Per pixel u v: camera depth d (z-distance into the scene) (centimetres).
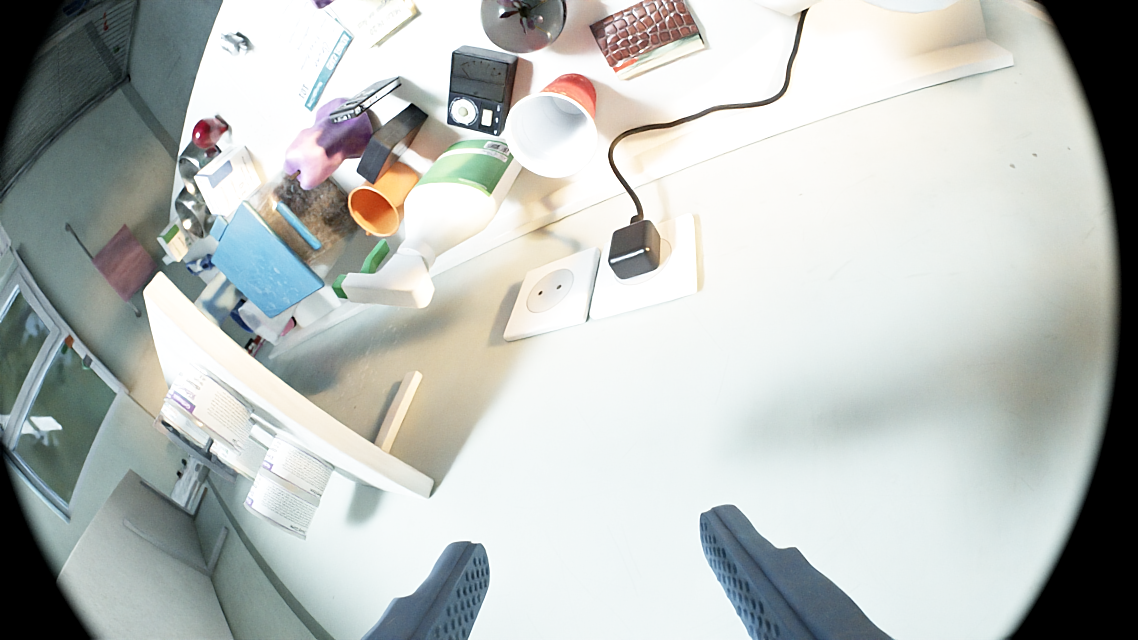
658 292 26.8
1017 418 7.9
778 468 15.4
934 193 17.2
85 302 115.0
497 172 40.4
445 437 31.6
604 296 30.0
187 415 18.2
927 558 8.1
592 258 34.5
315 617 24.1
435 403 35.9
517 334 33.9
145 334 149.2
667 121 38.5
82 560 13.1
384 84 38.7
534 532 20.7
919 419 11.9
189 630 20.6
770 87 32.4
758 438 17.0
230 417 20.9
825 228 22.1
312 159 39.3
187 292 178.3
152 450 135.7
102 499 95.5
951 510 8.5
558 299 33.4
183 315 16.4
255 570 34.9
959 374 11.4
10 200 59.5
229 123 49.7
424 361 42.8
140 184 153.4
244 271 53.8
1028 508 5.4
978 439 9.2
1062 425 5.6
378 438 35.7
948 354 12.3
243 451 41.8
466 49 35.6
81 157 111.0
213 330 17.9
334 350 68.6
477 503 24.7
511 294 41.0
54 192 93.8
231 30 36.4
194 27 113.0
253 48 38.8
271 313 62.3
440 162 41.7
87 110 108.0
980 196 14.3
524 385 30.3
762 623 5.3
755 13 27.5
